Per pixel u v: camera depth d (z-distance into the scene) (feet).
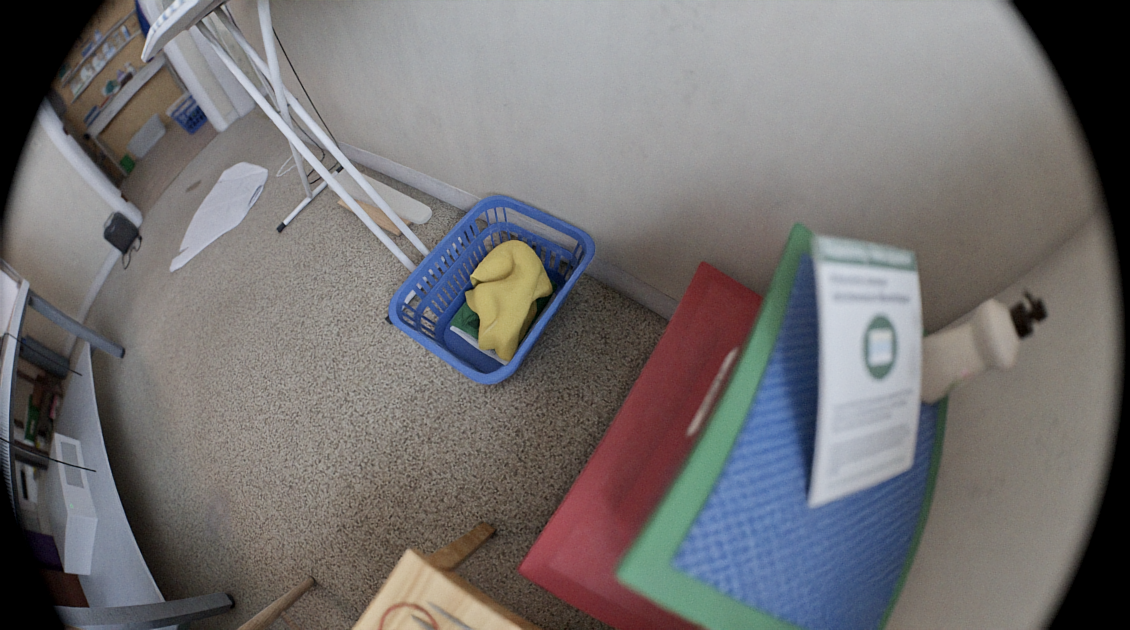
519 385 2.746
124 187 4.994
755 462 0.747
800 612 0.587
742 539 0.677
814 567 0.632
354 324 2.942
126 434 2.317
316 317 2.971
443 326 2.883
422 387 2.729
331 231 3.387
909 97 0.642
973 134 0.512
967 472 0.708
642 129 1.611
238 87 4.428
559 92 1.669
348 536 2.241
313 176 3.806
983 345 0.494
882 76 0.667
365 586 2.092
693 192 1.770
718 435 0.782
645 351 2.859
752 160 1.380
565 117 1.812
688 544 0.680
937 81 0.502
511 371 2.112
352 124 3.110
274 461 2.428
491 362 2.799
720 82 1.150
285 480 2.373
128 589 1.028
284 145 4.225
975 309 0.943
